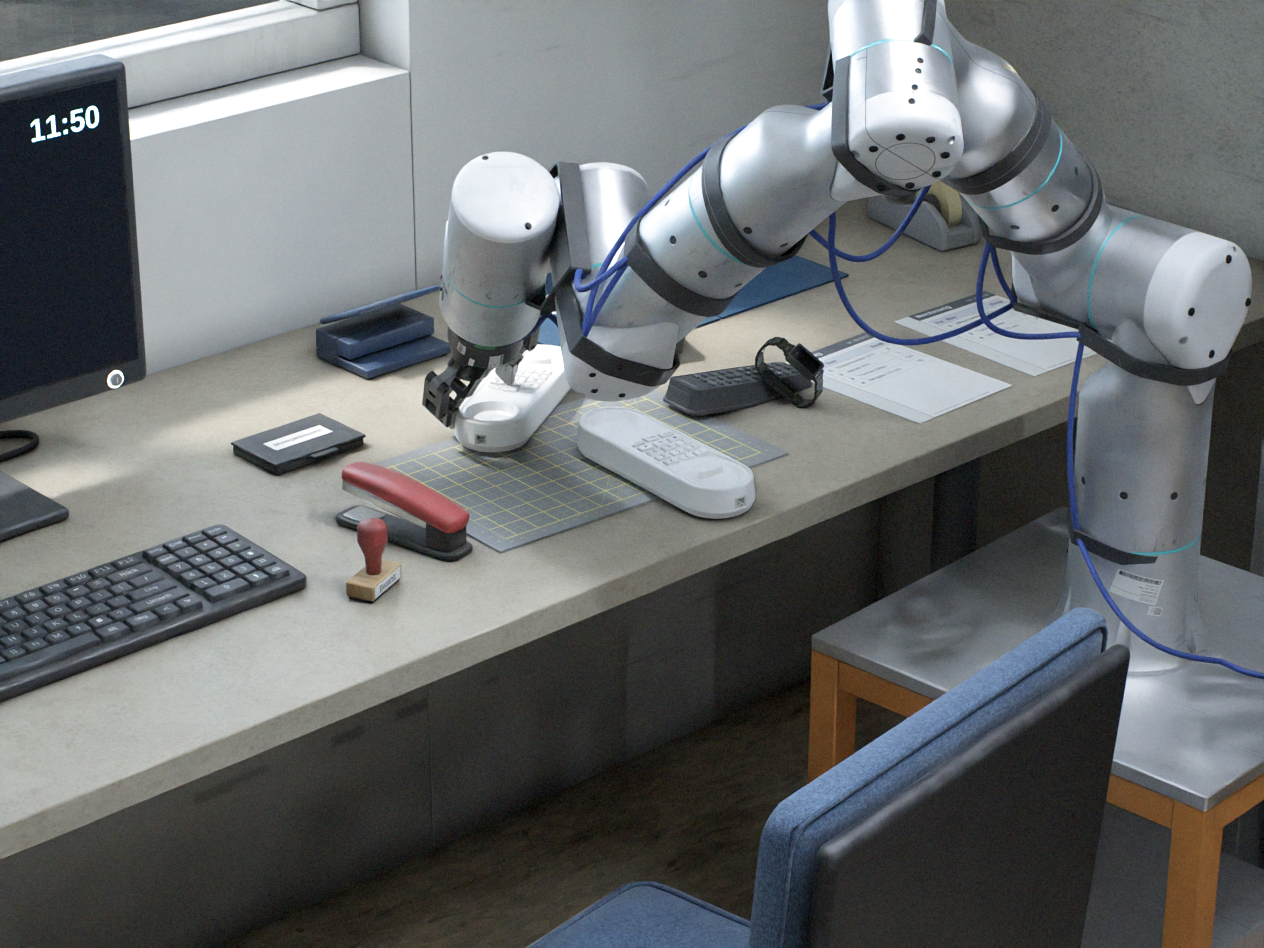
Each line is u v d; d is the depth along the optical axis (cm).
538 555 275.8
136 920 338.7
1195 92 350.0
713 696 397.7
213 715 247.6
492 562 274.4
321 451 294.6
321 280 328.7
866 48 245.4
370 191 329.6
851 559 409.2
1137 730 272.9
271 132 317.6
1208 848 264.9
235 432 301.7
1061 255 268.2
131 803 239.6
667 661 389.0
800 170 248.5
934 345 324.3
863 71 244.4
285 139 319.2
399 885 361.5
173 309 315.8
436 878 363.0
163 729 245.4
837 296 337.9
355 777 355.9
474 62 334.3
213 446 298.5
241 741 245.8
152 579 265.8
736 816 376.7
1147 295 268.5
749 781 384.7
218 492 288.3
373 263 333.1
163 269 313.3
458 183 270.5
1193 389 273.0
